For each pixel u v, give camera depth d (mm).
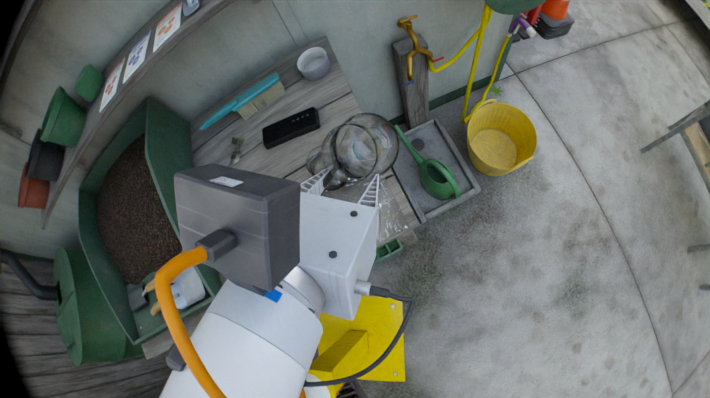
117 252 492
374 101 1254
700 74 1846
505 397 1251
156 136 478
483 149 1560
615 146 1600
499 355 1312
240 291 131
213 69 596
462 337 1335
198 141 648
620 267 1422
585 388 1250
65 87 203
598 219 1488
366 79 1077
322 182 291
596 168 1560
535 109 1639
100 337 405
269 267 105
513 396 1252
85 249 377
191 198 98
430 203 1481
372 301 1359
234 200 97
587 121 1633
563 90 1681
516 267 1423
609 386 1245
